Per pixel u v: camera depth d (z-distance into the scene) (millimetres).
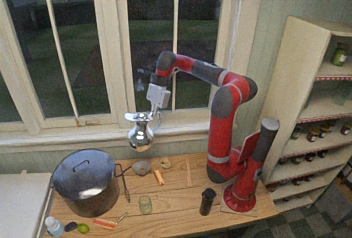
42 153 1337
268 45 1135
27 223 996
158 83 1025
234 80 851
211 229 1051
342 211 1732
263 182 1411
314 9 1033
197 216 1116
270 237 1760
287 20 1024
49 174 1299
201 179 1335
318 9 1035
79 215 1054
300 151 1253
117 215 1101
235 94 762
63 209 1098
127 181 1302
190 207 1164
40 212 1076
